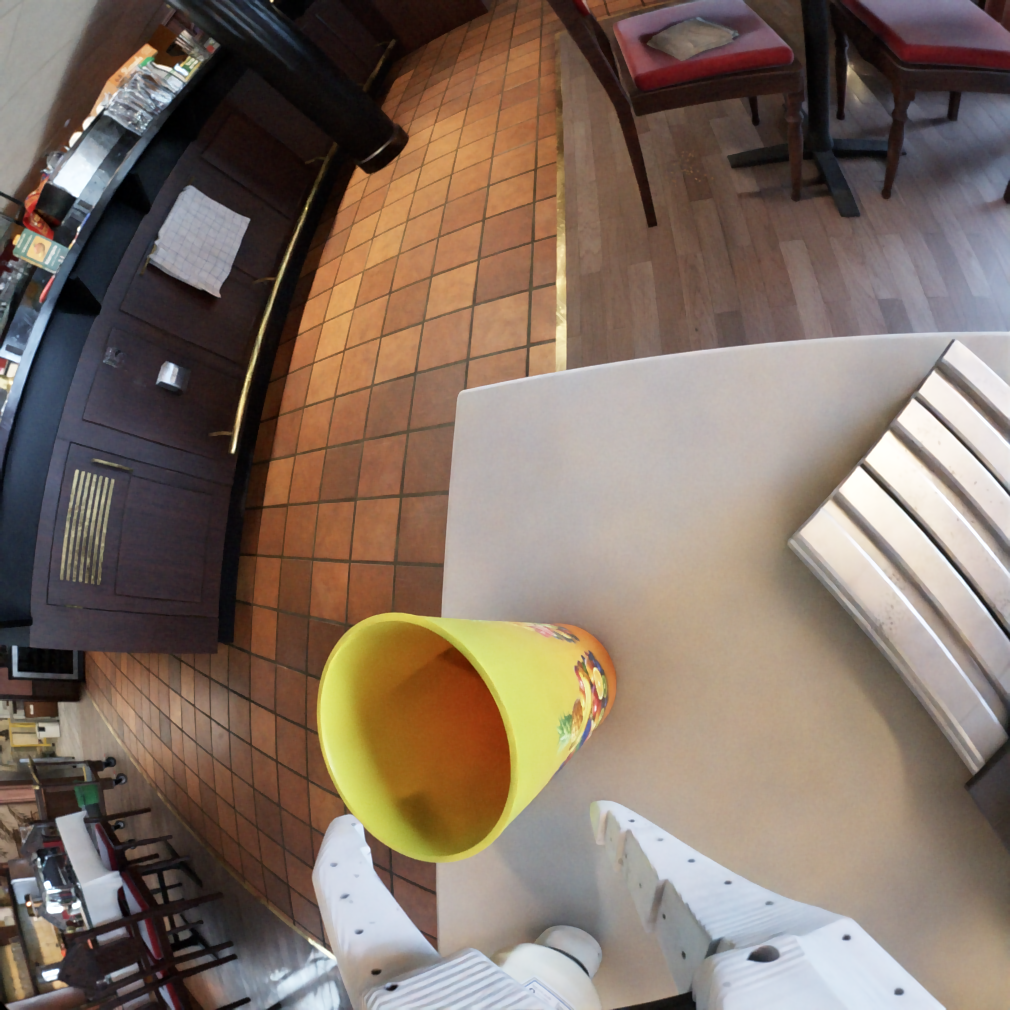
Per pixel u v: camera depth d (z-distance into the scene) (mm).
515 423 274
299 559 1496
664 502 223
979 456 122
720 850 168
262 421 1827
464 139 1639
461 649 116
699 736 189
